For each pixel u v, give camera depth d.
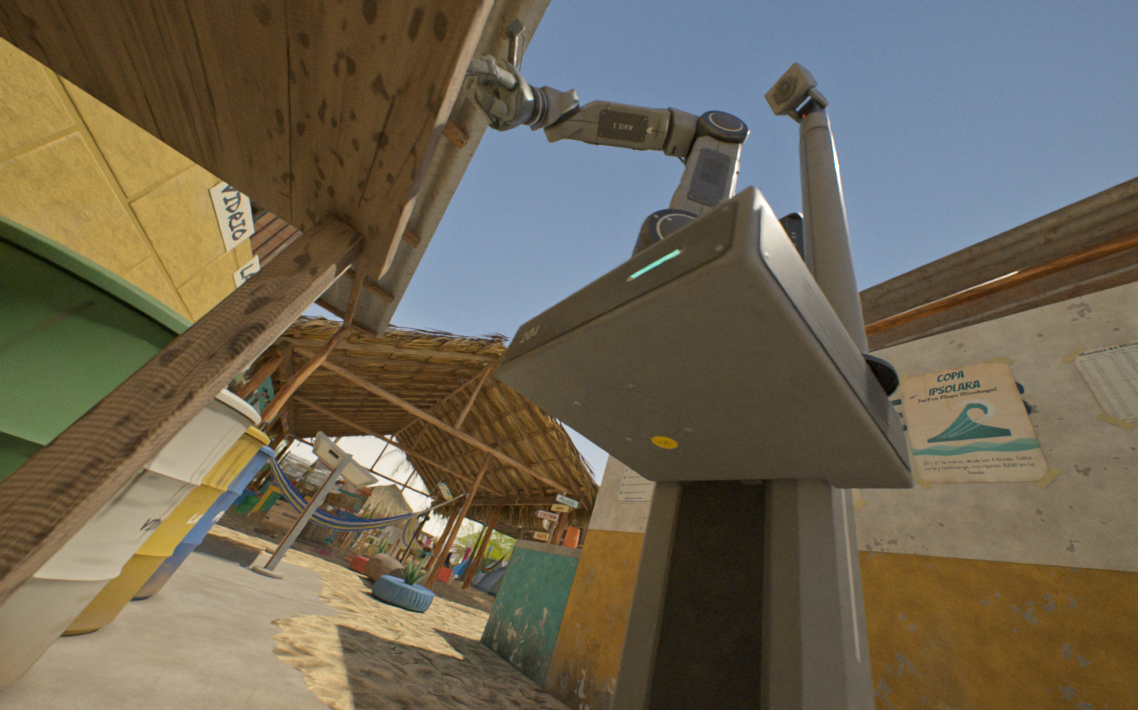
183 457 0.880
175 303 1.216
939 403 1.564
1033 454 1.271
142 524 0.842
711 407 0.330
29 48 0.376
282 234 2.362
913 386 1.679
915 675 1.198
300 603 2.236
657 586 0.440
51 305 0.464
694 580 0.412
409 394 10.001
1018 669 1.058
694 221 0.270
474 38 0.267
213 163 0.432
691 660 0.368
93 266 0.488
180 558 1.503
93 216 0.788
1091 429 1.204
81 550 0.747
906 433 1.597
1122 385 1.204
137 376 0.307
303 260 0.407
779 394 0.286
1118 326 1.288
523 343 0.391
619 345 0.297
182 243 1.068
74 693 0.797
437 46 0.263
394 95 0.302
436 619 3.504
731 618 0.364
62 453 0.273
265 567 2.705
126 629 1.152
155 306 0.531
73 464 0.275
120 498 0.787
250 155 0.404
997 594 1.163
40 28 0.352
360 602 2.978
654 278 0.259
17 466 0.447
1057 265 1.552
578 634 2.368
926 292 1.930
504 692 1.974
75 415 0.483
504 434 9.439
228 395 0.934
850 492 0.428
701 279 0.222
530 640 2.679
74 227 0.767
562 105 0.660
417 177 0.368
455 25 0.250
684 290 0.232
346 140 0.351
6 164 0.605
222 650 1.250
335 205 0.428
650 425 0.393
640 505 2.589
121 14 0.316
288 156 0.389
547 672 2.390
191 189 0.972
